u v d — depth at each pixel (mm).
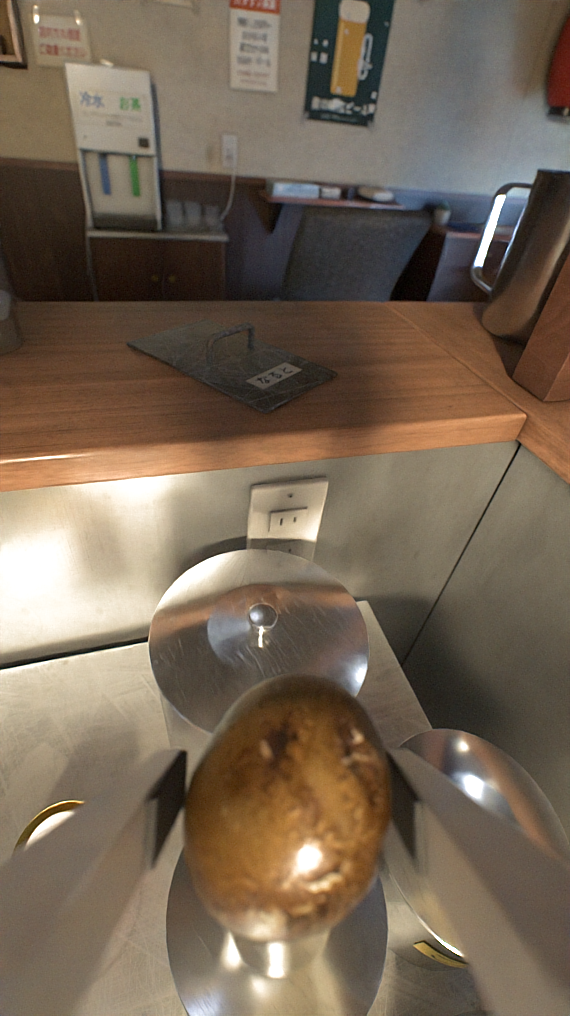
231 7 1782
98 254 1945
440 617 607
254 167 2156
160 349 412
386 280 1576
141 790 97
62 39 1712
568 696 421
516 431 396
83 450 294
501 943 60
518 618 470
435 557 536
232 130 2041
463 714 582
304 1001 212
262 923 95
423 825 93
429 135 2271
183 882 242
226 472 362
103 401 341
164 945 299
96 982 283
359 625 335
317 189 2144
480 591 523
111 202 1926
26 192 1984
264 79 1949
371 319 537
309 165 2213
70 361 385
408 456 408
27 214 2035
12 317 446
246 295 2546
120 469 308
